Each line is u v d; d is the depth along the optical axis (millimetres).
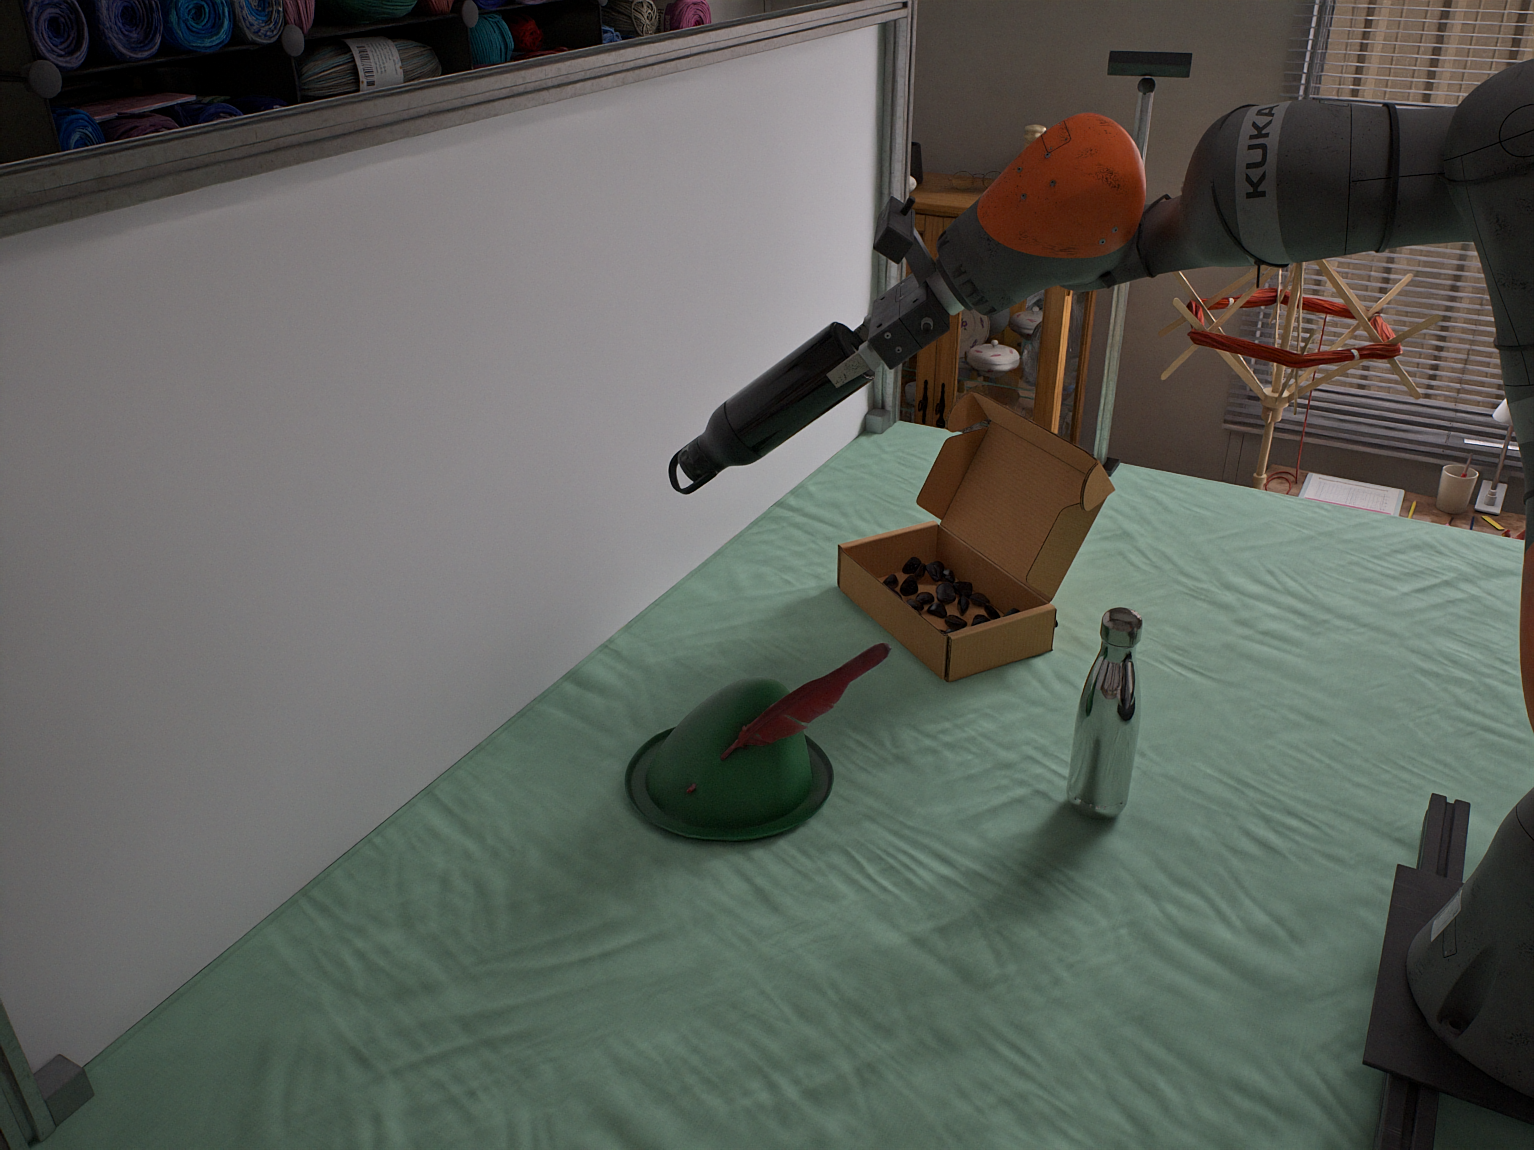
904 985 1247
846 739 1599
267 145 1083
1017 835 1438
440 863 1407
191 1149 1093
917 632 1743
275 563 1237
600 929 1317
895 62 2173
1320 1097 1128
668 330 1766
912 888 1365
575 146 1496
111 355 1033
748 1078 1153
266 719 1273
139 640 1119
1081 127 1167
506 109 1319
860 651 1777
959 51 2916
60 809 1087
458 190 1342
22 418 979
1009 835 1438
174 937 1231
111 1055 1181
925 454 2365
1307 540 2052
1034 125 2747
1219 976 1252
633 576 1833
